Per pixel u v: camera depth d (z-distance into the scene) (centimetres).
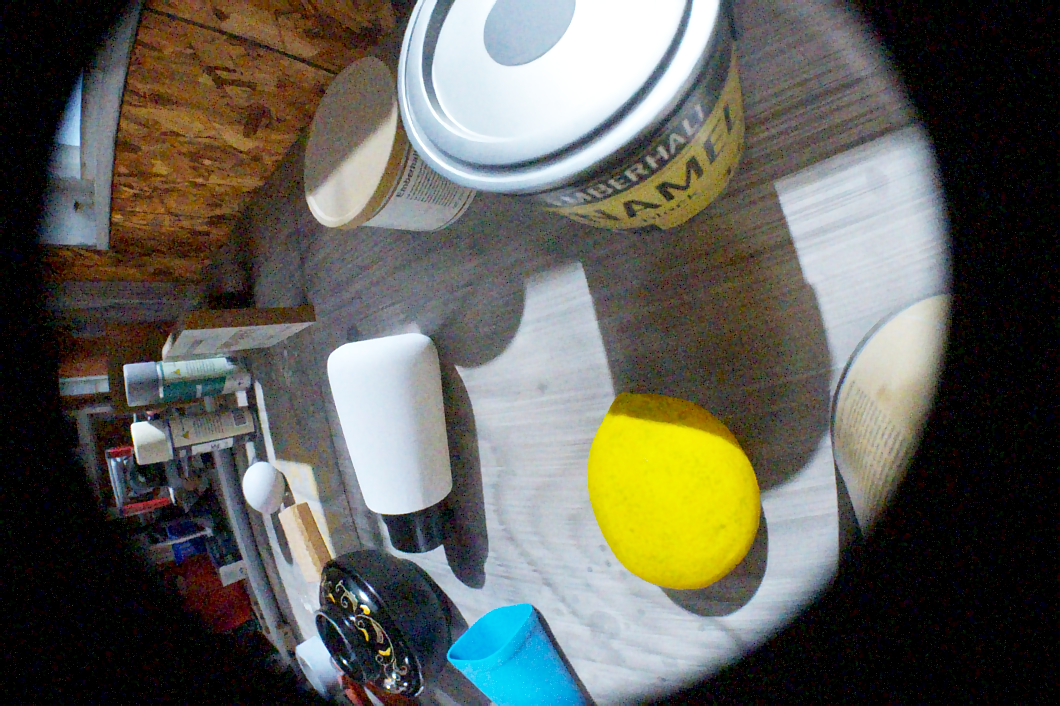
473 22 11.3
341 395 23.1
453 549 27.9
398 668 21.0
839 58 13.0
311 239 42.2
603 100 8.1
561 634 21.5
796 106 14.6
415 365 23.9
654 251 19.1
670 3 7.1
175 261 69.2
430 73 12.3
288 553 52.0
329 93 24.1
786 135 15.0
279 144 46.9
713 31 6.8
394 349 23.4
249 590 76.6
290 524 42.8
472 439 26.7
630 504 12.8
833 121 13.5
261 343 46.3
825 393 13.8
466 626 27.1
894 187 12.0
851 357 13.0
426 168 22.1
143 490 184.7
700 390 17.5
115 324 94.1
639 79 7.6
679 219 16.4
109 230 47.9
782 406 15.0
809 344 14.4
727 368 16.7
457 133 10.9
